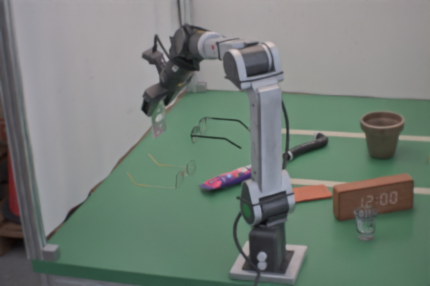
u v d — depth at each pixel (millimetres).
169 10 2662
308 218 2004
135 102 2452
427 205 2023
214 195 2142
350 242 1891
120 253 1907
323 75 2718
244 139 2450
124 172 2295
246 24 2728
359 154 2311
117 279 1853
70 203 2114
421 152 2299
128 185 2221
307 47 2706
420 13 2562
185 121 2601
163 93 1982
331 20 2644
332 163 2270
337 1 2618
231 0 2711
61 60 2010
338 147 2361
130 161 2358
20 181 1827
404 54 2621
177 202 2119
